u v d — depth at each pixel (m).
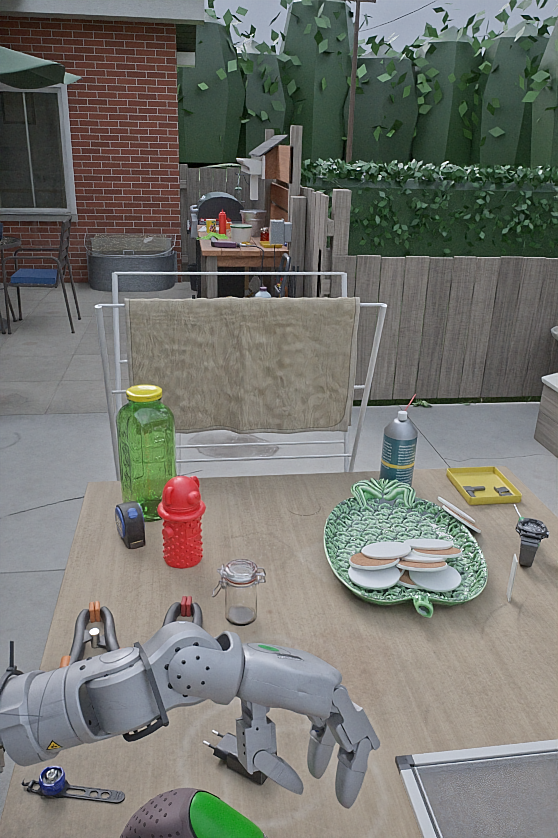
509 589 1.031
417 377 4.172
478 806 0.704
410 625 0.974
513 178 8.682
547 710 0.831
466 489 1.344
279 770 0.535
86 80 6.787
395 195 8.504
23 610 2.293
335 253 3.824
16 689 0.496
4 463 3.324
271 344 1.434
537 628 0.975
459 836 0.674
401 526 1.207
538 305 4.105
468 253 8.924
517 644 0.942
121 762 0.745
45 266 7.427
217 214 6.039
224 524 1.219
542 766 0.747
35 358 4.919
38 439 3.600
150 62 6.804
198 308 1.383
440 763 0.747
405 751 0.769
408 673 0.885
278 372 1.459
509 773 0.744
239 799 0.707
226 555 1.128
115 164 7.127
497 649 0.931
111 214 7.314
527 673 0.889
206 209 6.009
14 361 4.840
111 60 6.749
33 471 3.253
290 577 1.075
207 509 1.267
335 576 1.081
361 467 3.392
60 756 0.749
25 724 0.482
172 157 7.177
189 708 0.820
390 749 0.771
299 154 4.252
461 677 0.880
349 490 1.353
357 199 8.459
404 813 0.696
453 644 0.939
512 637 0.955
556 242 9.031
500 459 3.523
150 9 6.369
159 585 1.046
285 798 0.709
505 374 4.250
